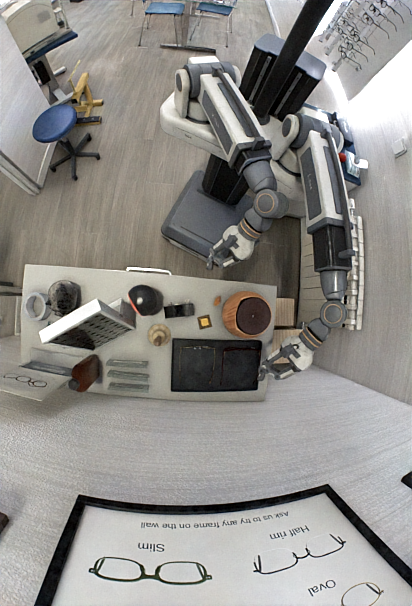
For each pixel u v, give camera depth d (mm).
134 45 1664
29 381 570
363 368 1031
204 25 1772
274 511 298
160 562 188
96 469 389
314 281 1462
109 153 1640
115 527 242
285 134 513
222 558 201
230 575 168
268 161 468
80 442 473
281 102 571
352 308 1082
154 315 825
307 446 529
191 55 1740
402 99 617
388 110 740
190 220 1447
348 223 427
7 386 495
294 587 131
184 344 832
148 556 196
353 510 263
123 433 559
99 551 186
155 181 1684
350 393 917
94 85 1616
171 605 115
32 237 1559
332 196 459
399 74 558
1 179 1510
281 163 631
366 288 1079
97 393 794
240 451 523
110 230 1640
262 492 364
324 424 649
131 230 1659
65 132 1131
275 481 396
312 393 950
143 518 274
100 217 1631
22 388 513
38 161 1420
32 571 110
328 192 458
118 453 465
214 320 850
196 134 626
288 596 117
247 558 198
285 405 827
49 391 543
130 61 1660
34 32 682
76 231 1607
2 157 997
